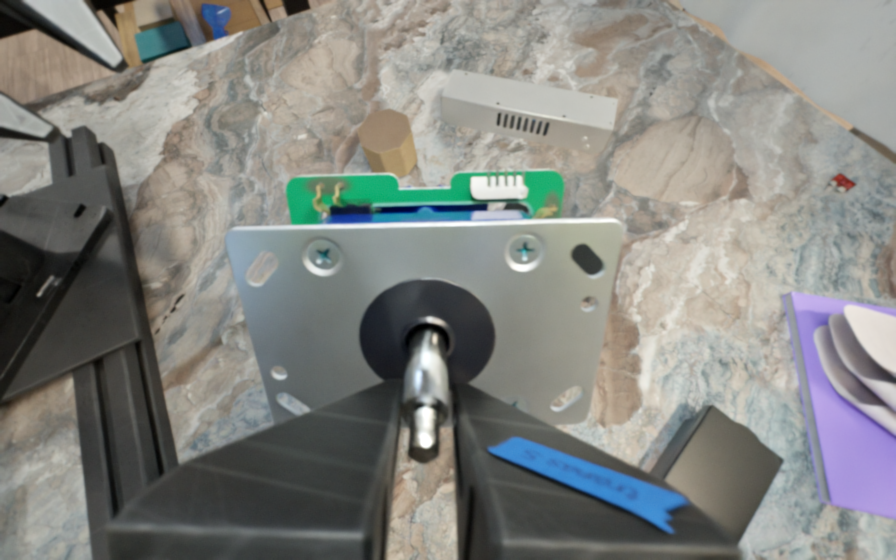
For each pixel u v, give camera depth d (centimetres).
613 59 48.6
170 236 38.9
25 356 28.9
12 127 8.5
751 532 26.8
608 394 31.1
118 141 44.8
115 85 49.1
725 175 40.2
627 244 37.0
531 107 40.2
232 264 9.2
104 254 32.8
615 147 42.3
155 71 50.1
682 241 37.0
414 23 52.9
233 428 30.8
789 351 32.2
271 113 46.1
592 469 5.2
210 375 32.7
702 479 26.2
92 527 24.6
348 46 51.2
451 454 29.5
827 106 43.5
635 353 32.5
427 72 48.5
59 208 33.9
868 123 41.5
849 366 28.6
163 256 37.9
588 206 39.0
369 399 7.9
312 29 53.0
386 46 50.9
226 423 31.0
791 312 33.1
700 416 28.3
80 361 28.8
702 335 33.0
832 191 39.0
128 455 26.4
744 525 25.0
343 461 5.0
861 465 27.6
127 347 30.3
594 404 30.8
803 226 37.3
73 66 175.3
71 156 39.5
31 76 173.0
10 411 31.8
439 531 27.4
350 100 46.7
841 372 30.4
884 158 40.6
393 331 9.9
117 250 32.9
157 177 42.3
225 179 41.9
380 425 6.4
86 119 46.6
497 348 10.3
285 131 44.8
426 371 8.1
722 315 33.7
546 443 6.1
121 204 39.9
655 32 50.6
